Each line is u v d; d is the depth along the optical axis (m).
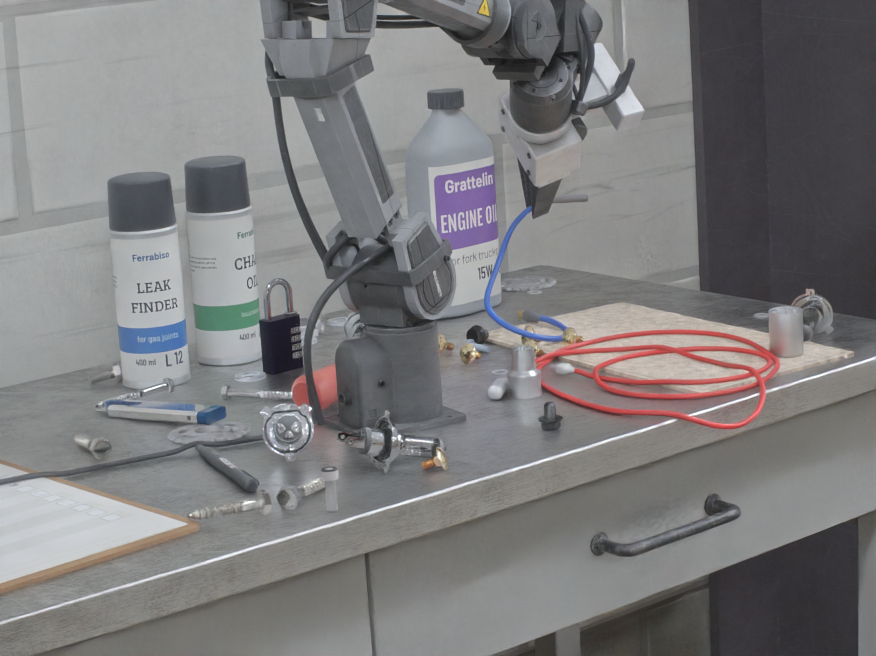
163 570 1.494
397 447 1.701
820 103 2.635
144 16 2.132
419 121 2.379
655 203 2.635
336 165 1.742
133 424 1.891
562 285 2.369
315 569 1.615
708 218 2.667
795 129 2.676
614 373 1.963
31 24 2.051
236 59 2.211
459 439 1.782
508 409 1.866
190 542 1.553
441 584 1.699
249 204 2.082
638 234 2.623
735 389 1.870
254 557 1.537
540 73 1.939
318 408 1.801
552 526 1.770
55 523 1.601
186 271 2.207
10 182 2.059
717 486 1.896
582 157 2.546
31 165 2.072
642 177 2.615
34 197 2.079
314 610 1.620
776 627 2.861
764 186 2.726
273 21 1.713
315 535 1.570
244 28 2.212
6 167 2.054
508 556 1.743
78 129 2.101
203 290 2.078
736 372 1.929
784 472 1.953
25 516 1.622
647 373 1.945
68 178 2.101
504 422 1.825
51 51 2.069
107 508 1.632
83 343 2.138
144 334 2.001
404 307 1.797
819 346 2.005
